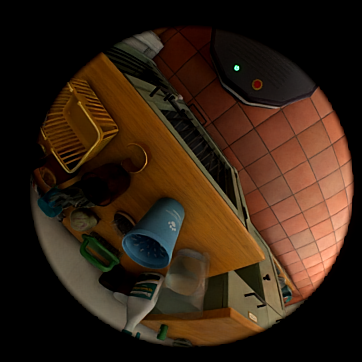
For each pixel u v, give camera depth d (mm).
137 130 285
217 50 561
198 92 873
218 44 548
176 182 319
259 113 853
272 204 1100
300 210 1071
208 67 797
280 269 1221
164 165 307
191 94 887
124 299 527
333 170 886
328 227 1078
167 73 853
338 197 954
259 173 1018
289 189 1020
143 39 606
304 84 540
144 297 411
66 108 285
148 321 473
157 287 450
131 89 256
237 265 398
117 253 500
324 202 998
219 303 386
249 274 739
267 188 1053
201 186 311
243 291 471
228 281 435
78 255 506
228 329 371
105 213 415
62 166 262
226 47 548
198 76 830
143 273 504
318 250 1202
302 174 953
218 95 858
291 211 1091
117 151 315
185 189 322
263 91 600
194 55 781
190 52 775
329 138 810
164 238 238
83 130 306
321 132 809
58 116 306
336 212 1006
